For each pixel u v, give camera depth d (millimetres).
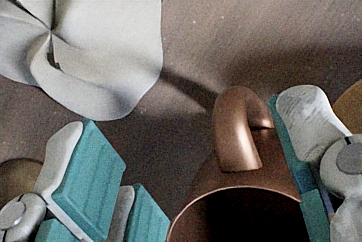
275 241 258
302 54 240
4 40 263
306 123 95
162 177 287
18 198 100
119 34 251
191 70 262
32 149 313
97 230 103
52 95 255
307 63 241
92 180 107
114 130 288
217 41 253
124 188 128
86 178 104
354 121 179
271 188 165
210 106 264
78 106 264
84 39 244
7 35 260
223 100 180
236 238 256
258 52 247
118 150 291
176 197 288
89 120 113
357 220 74
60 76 256
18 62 277
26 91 301
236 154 176
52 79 253
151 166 287
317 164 87
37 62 246
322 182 91
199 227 240
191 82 264
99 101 267
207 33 253
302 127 94
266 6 239
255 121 229
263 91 252
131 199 124
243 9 243
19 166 311
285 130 98
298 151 90
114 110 272
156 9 254
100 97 266
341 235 72
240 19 245
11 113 310
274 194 262
